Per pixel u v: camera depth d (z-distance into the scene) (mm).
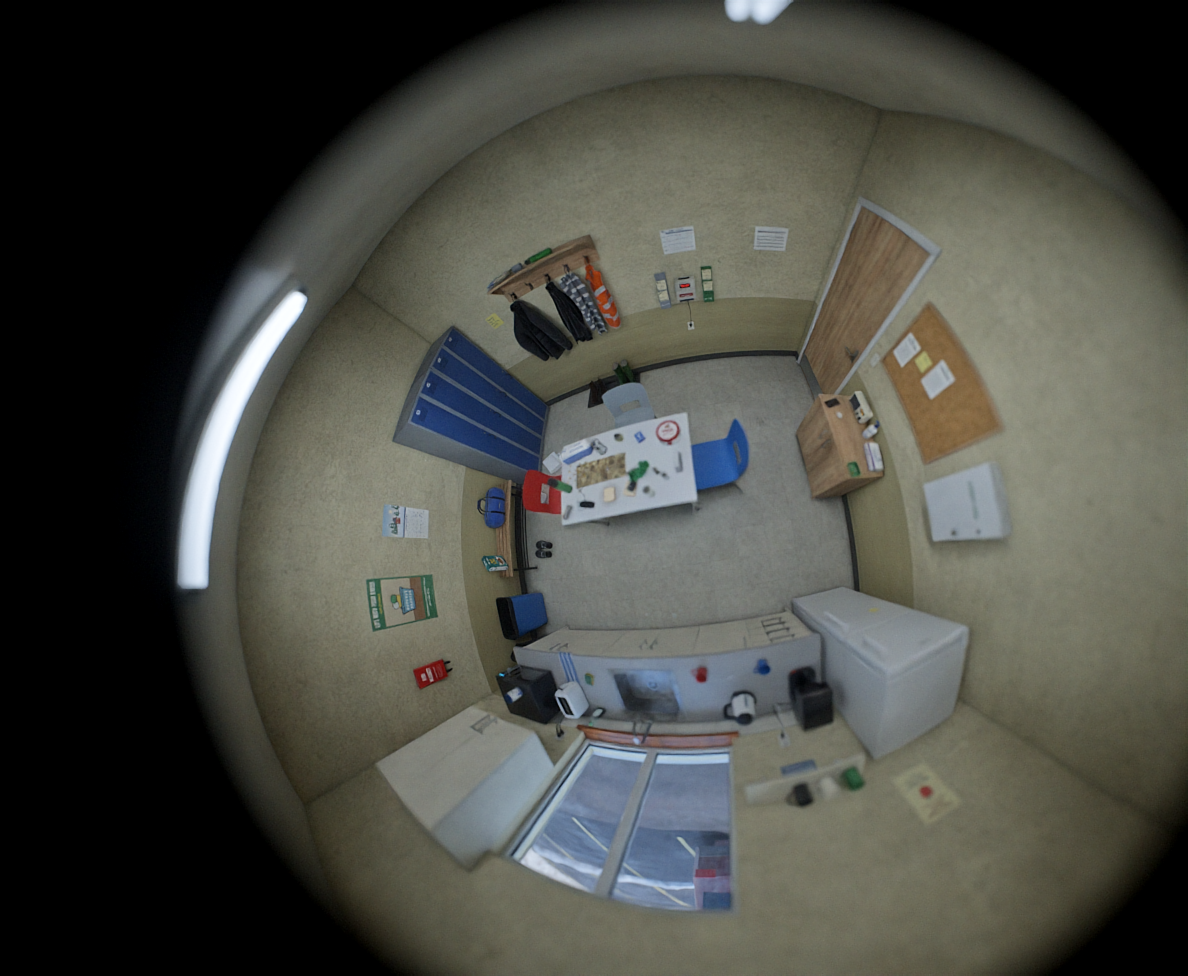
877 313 926
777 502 2309
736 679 1305
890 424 1291
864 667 856
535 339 1252
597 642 1715
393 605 555
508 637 1615
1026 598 429
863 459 1525
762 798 572
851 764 582
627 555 2276
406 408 579
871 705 745
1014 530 505
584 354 1837
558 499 1889
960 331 475
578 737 1004
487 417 1368
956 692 631
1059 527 288
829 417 1555
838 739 869
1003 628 531
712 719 1277
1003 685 448
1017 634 446
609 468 1598
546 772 610
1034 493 388
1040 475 348
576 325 1313
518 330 1053
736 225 756
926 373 797
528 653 1308
